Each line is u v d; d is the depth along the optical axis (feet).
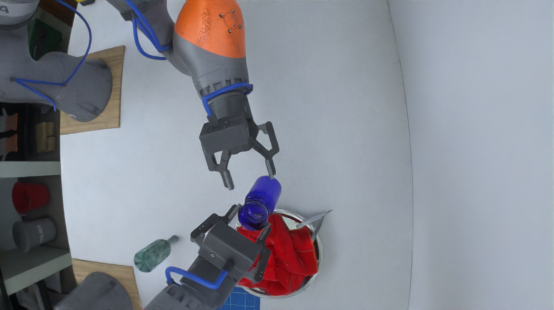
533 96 0.869
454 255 1.572
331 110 2.303
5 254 3.723
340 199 2.274
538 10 0.718
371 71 2.323
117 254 2.220
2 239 3.906
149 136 2.272
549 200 0.792
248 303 2.217
